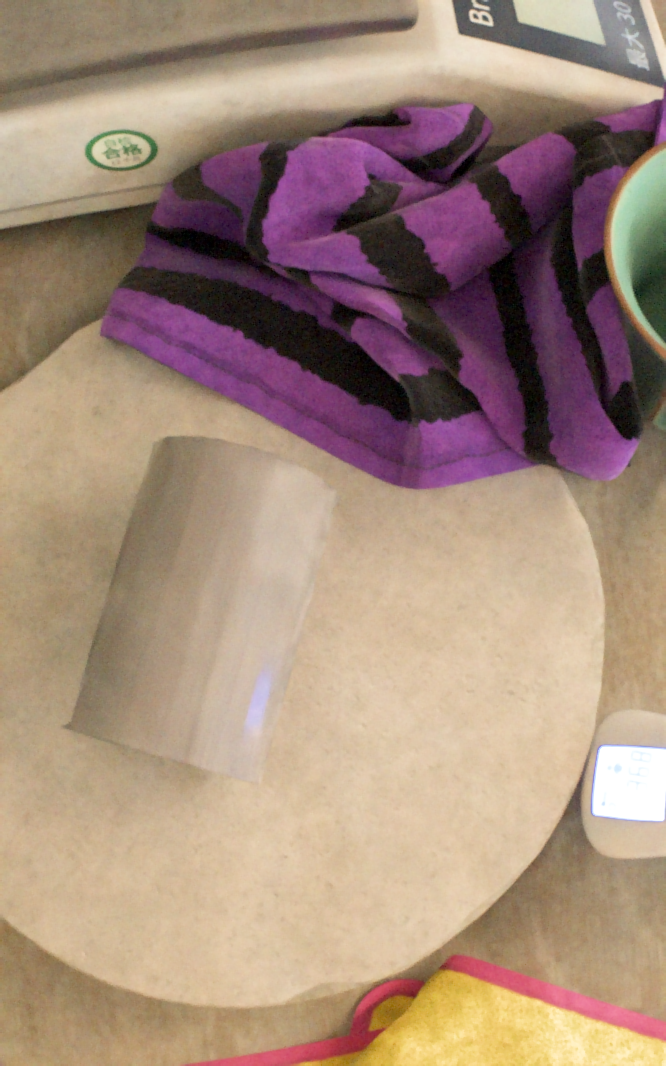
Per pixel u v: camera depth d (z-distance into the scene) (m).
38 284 0.453
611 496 0.415
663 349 0.333
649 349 0.362
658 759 0.350
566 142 0.385
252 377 0.400
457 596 0.379
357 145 0.373
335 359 0.400
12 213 0.431
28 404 0.409
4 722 0.378
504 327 0.405
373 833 0.362
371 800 0.365
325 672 0.376
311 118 0.393
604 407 0.373
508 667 0.373
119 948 0.356
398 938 0.352
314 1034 0.373
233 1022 0.376
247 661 0.324
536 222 0.403
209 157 0.411
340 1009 0.375
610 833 0.355
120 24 0.348
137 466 0.398
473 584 0.380
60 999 0.381
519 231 0.402
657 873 0.379
